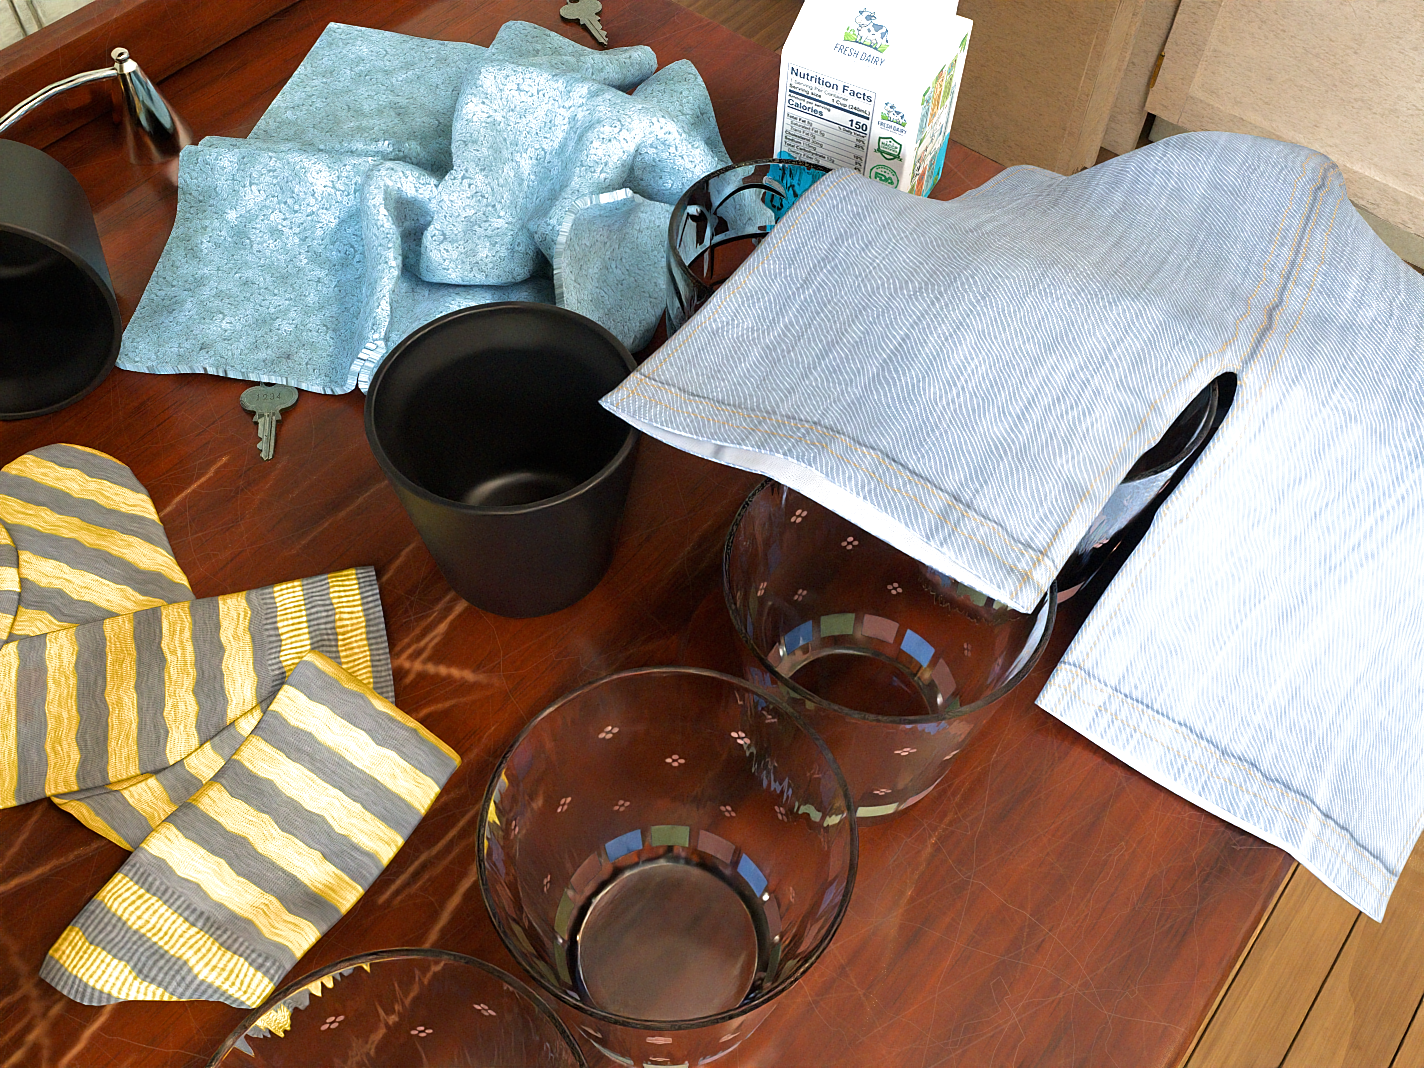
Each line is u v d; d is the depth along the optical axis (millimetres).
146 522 489
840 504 374
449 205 527
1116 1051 395
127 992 386
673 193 559
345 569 485
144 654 456
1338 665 442
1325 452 420
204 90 642
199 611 468
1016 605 358
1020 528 371
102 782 429
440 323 444
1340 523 426
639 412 417
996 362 405
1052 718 458
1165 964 410
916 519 372
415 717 452
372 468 512
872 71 526
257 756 432
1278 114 1829
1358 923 1358
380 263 512
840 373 411
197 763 432
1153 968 409
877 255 449
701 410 413
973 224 465
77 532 484
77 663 453
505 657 466
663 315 564
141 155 605
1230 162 492
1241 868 429
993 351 407
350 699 438
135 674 452
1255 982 1320
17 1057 385
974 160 627
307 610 471
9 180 492
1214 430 535
